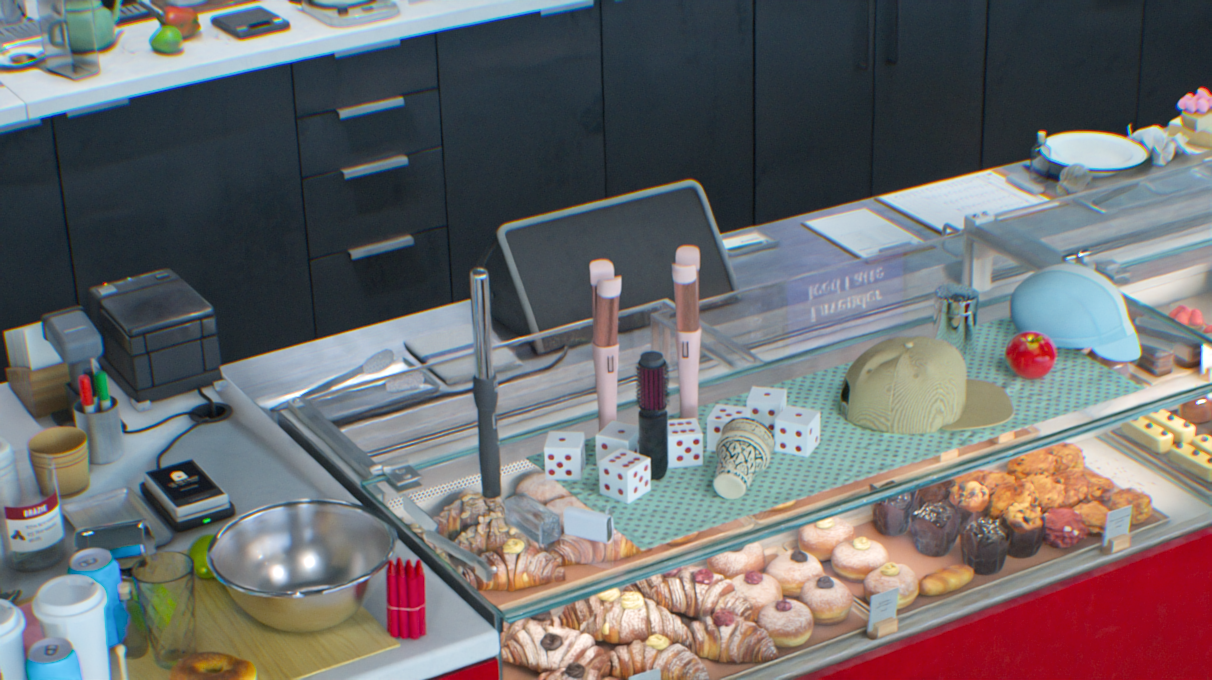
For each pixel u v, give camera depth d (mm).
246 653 2925
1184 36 6330
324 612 2900
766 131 5730
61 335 3393
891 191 6035
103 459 3378
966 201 4362
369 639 2946
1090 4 6092
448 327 3929
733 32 5538
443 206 5345
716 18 5493
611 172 5547
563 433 3280
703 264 3963
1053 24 6057
